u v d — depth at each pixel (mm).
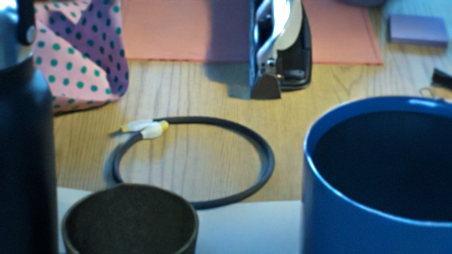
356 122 721
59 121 1029
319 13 1268
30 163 674
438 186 745
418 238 595
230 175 947
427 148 737
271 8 1188
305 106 1066
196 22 1237
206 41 1190
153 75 1120
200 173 949
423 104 725
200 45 1181
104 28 1084
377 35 1223
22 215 686
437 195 749
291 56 1150
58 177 939
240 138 1006
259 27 1187
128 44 1179
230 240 857
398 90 1101
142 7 1273
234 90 1094
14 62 650
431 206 755
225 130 1019
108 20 1079
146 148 986
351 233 616
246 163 966
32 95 667
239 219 884
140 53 1159
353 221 611
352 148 729
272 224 878
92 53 1103
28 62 665
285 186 933
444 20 1245
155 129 997
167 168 956
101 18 1086
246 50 1172
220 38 1198
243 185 933
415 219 764
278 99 1078
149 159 969
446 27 1248
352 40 1201
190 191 923
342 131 716
